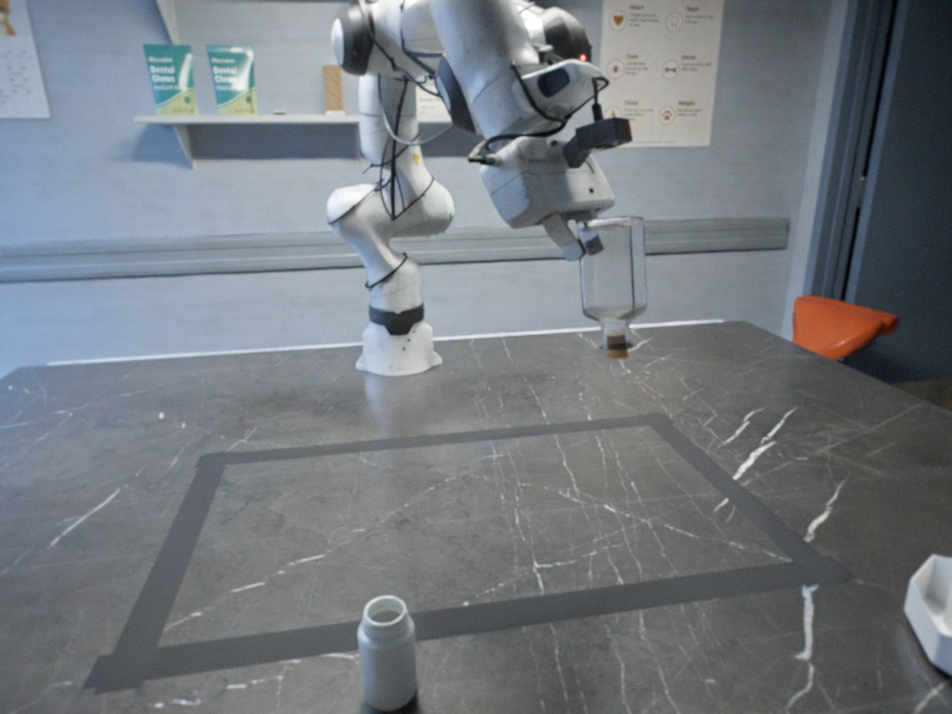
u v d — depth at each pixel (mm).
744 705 531
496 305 2417
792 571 696
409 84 1110
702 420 1079
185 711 530
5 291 2071
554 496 850
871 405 1134
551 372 1314
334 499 848
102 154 2004
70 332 2149
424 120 1972
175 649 596
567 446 990
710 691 545
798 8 2292
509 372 1317
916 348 2610
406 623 524
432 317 2382
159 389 1242
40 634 616
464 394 1202
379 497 851
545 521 793
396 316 1273
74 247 2051
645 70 2250
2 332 2108
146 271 2117
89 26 1894
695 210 2456
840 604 646
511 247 2339
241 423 1085
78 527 790
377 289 1270
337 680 560
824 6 2309
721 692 544
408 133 1155
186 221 2113
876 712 523
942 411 1106
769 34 2301
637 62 2236
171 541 760
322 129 2107
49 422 1096
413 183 1195
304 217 2182
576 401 1164
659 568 703
